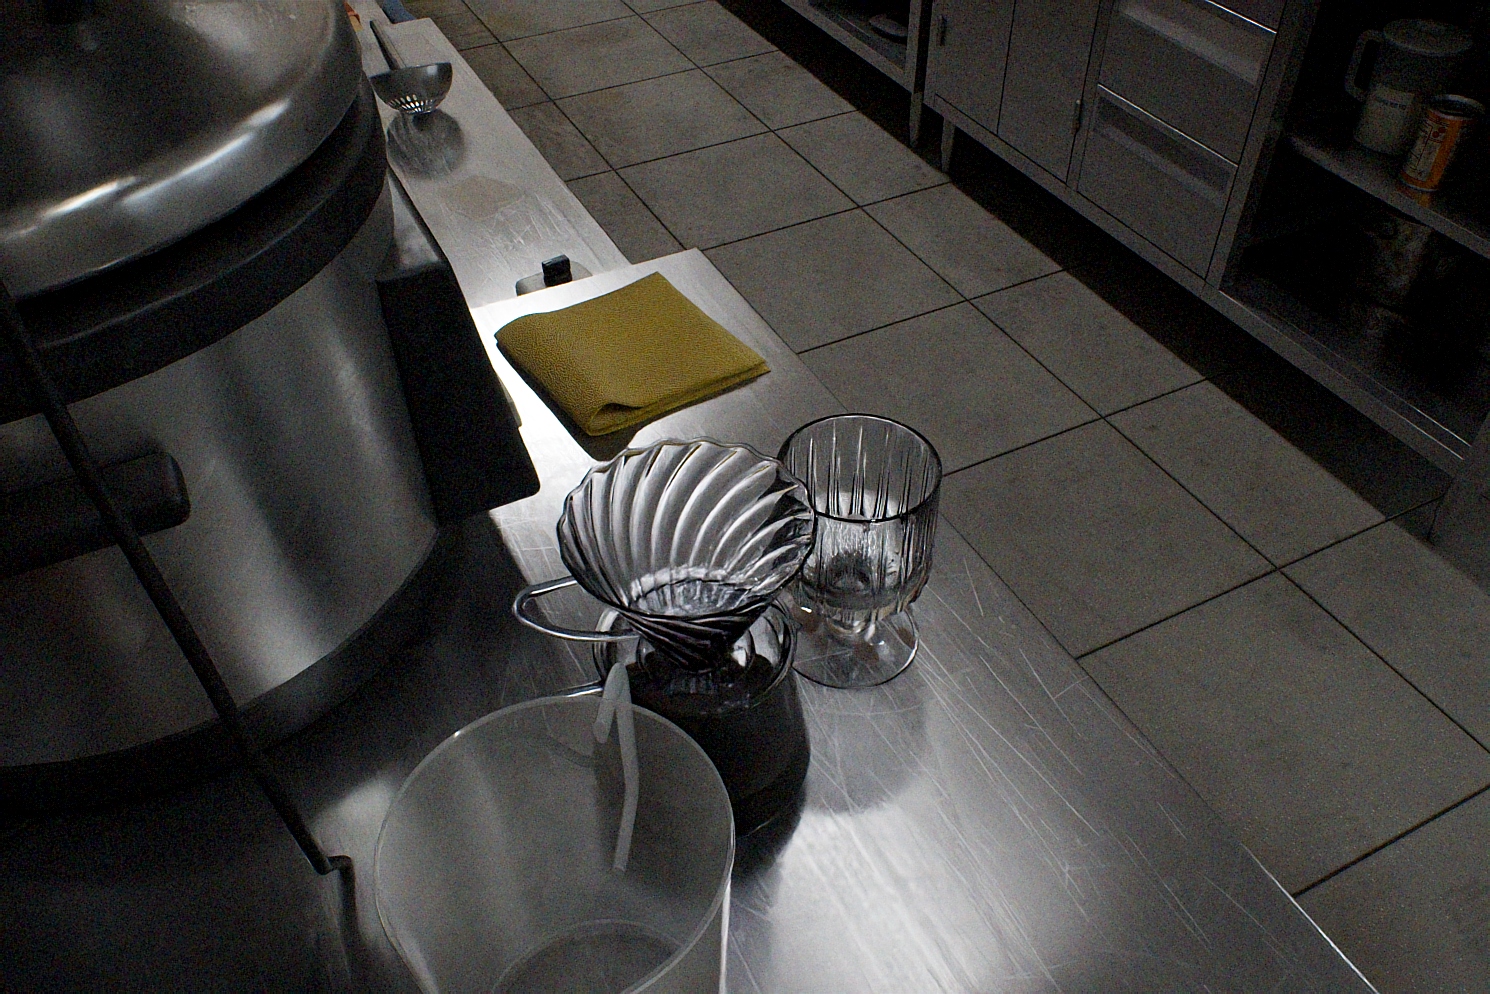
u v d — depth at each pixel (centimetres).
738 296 89.0
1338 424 202.1
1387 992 131.6
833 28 283.1
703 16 333.6
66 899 54.3
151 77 43.6
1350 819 147.3
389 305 54.7
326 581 55.7
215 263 44.4
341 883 54.7
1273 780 151.5
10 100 41.2
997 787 57.9
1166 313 226.4
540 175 123.6
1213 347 218.3
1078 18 207.8
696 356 82.3
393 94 129.3
